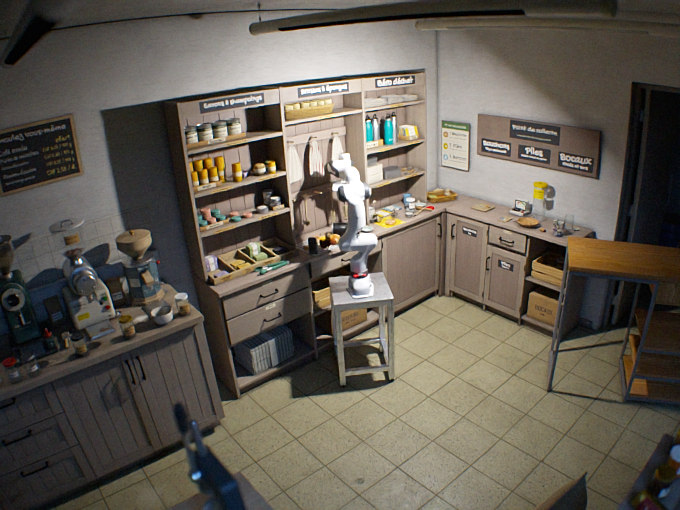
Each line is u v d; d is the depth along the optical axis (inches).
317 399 129.09
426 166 163.65
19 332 90.36
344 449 111.63
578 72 130.18
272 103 118.81
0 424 79.17
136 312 106.03
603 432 108.64
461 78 162.66
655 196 147.63
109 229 109.31
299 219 145.31
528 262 147.80
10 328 89.00
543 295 149.61
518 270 150.13
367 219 151.81
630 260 111.16
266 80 126.61
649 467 57.81
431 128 175.38
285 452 111.19
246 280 120.95
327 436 115.93
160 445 106.29
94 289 95.73
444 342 151.04
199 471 44.04
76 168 99.82
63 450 89.75
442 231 167.80
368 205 150.46
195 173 112.85
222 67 117.26
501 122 154.33
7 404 78.36
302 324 145.50
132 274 106.11
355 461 107.90
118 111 103.27
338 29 136.90
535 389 126.87
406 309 170.93
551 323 148.02
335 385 134.37
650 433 105.50
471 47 155.41
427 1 69.41
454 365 139.85
